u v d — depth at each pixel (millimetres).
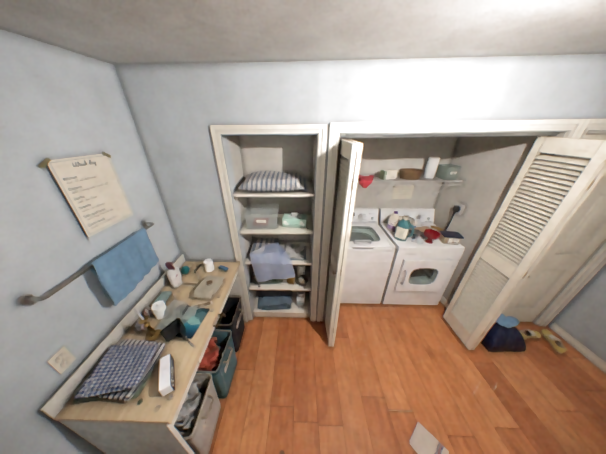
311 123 1290
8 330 753
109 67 1144
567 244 1704
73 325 967
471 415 1505
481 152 1918
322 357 1883
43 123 852
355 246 2007
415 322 2201
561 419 1483
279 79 1183
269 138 1711
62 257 921
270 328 2153
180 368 1037
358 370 1782
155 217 1507
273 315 2260
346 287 2274
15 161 769
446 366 1805
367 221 2469
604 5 628
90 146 1041
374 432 1427
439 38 856
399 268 2123
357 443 1379
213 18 671
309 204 1994
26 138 800
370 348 1953
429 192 2496
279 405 1567
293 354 1910
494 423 1465
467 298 1926
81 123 999
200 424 1211
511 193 1522
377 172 2395
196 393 1347
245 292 2035
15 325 771
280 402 1584
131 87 1225
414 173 2136
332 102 1231
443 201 2422
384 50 990
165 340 1172
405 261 2031
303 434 1421
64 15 646
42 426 854
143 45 895
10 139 756
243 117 1285
